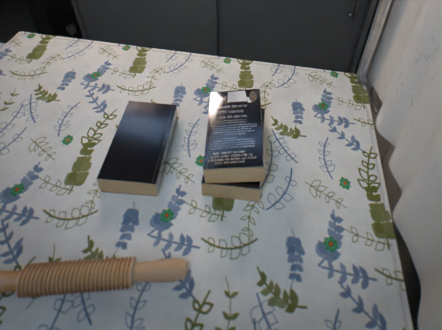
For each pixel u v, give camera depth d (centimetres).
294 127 75.9
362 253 56.5
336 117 78.4
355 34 149.5
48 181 64.3
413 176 56.1
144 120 70.6
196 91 83.2
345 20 146.2
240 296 51.4
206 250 56.1
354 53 154.6
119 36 170.6
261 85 85.5
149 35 166.7
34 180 64.4
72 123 74.7
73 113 76.8
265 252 56.2
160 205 61.5
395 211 60.5
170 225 58.9
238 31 159.5
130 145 65.8
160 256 55.2
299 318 49.6
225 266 54.4
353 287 52.8
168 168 67.2
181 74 87.6
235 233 58.3
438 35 56.7
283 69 90.3
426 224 52.0
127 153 64.4
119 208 60.9
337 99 82.7
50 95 80.7
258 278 53.3
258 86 85.2
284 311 50.1
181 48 168.2
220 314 49.6
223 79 86.7
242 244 57.0
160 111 72.8
